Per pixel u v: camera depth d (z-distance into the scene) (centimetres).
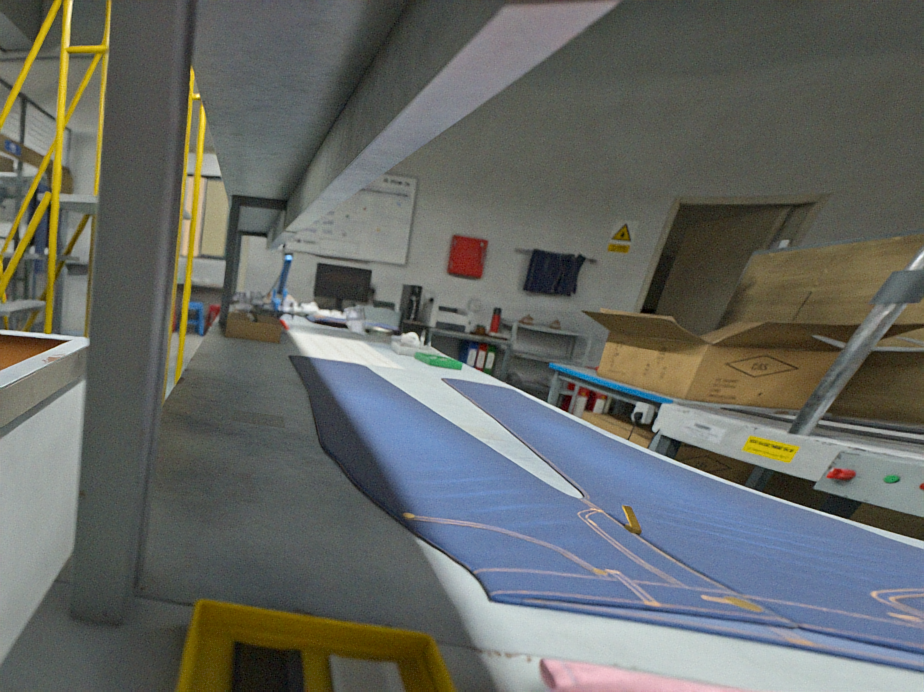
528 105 421.2
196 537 42.2
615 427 267.3
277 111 79.1
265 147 105.1
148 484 32.9
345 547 41.9
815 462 157.0
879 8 364.1
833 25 369.5
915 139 377.8
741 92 387.0
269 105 76.6
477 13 26.6
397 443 68.5
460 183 455.5
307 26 48.4
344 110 70.6
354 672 27.7
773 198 400.1
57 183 195.2
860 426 185.6
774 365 209.0
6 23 445.4
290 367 120.3
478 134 438.7
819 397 159.0
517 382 470.5
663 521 48.8
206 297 901.5
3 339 102.8
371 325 228.5
